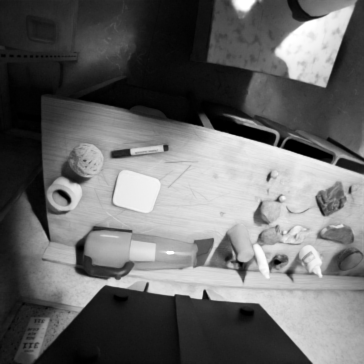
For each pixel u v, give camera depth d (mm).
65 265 630
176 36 1106
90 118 481
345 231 715
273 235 659
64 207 553
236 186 600
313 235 727
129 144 520
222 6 500
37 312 480
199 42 1005
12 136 1198
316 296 777
